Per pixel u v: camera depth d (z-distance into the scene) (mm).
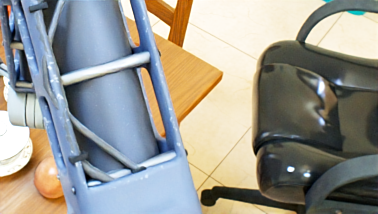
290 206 1738
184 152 367
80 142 368
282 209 1823
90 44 363
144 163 362
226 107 2151
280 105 1441
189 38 2435
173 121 366
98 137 353
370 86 1559
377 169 1150
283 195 1325
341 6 1575
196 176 1909
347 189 1290
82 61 362
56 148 396
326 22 2566
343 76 1574
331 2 1608
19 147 981
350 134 1430
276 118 1411
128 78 372
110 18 372
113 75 365
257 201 1754
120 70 366
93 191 343
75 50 363
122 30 380
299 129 1383
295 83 1499
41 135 1082
